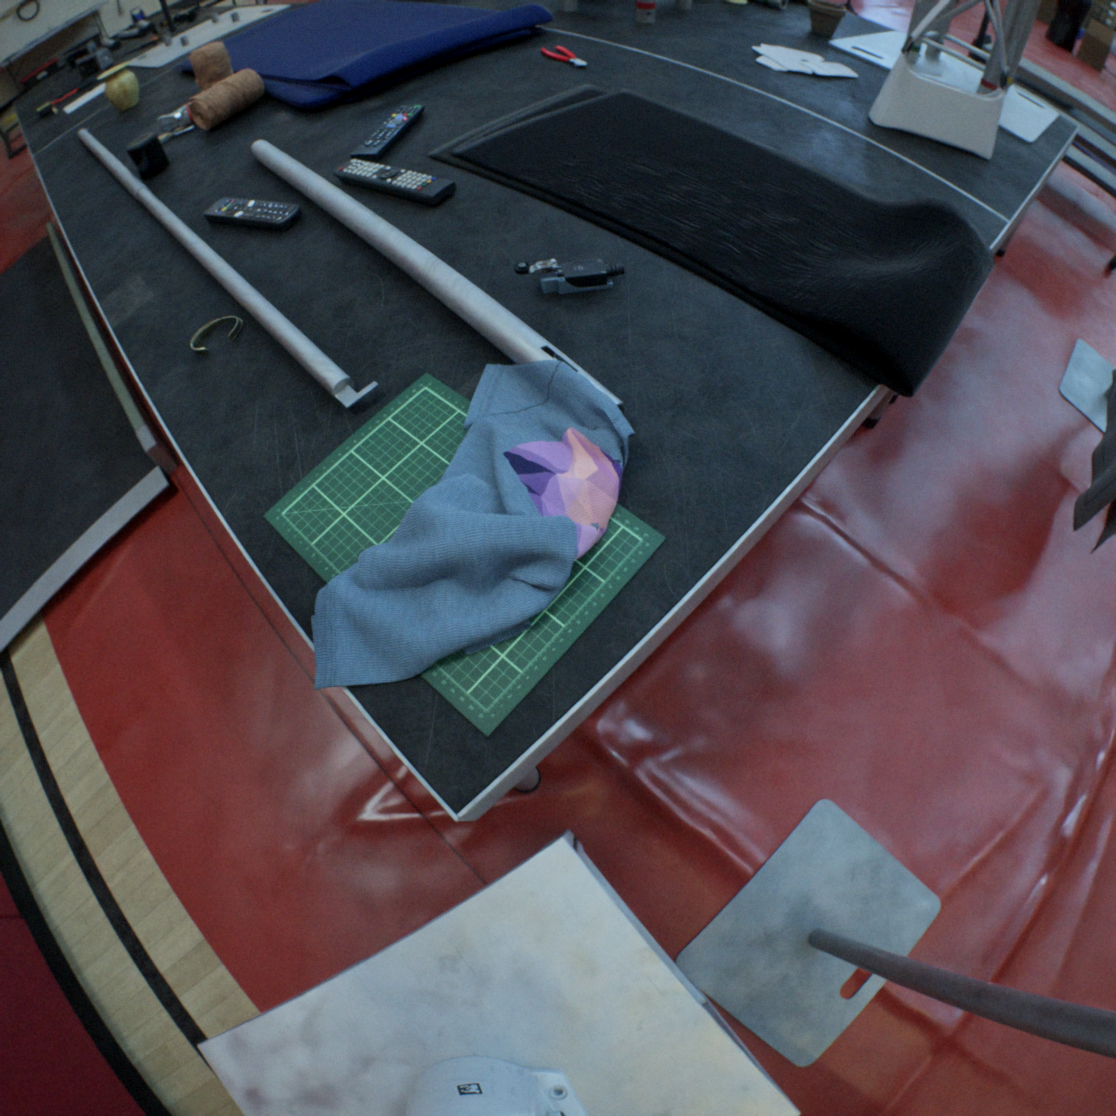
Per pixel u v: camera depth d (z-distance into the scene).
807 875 0.890
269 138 0.924
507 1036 0.429
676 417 0.565
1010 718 0.979
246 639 1.124
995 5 0.577
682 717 1.033
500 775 0.431
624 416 0.568
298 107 0.989
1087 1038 0.230
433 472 0.545
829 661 1.061
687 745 1.011
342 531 0.523
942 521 1.179
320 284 0.683
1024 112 1.035
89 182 0.981
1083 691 0.983
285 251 0.726
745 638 1.090
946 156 0.849
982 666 1.032
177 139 1.005
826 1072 0.721
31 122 1.523
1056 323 1.484
